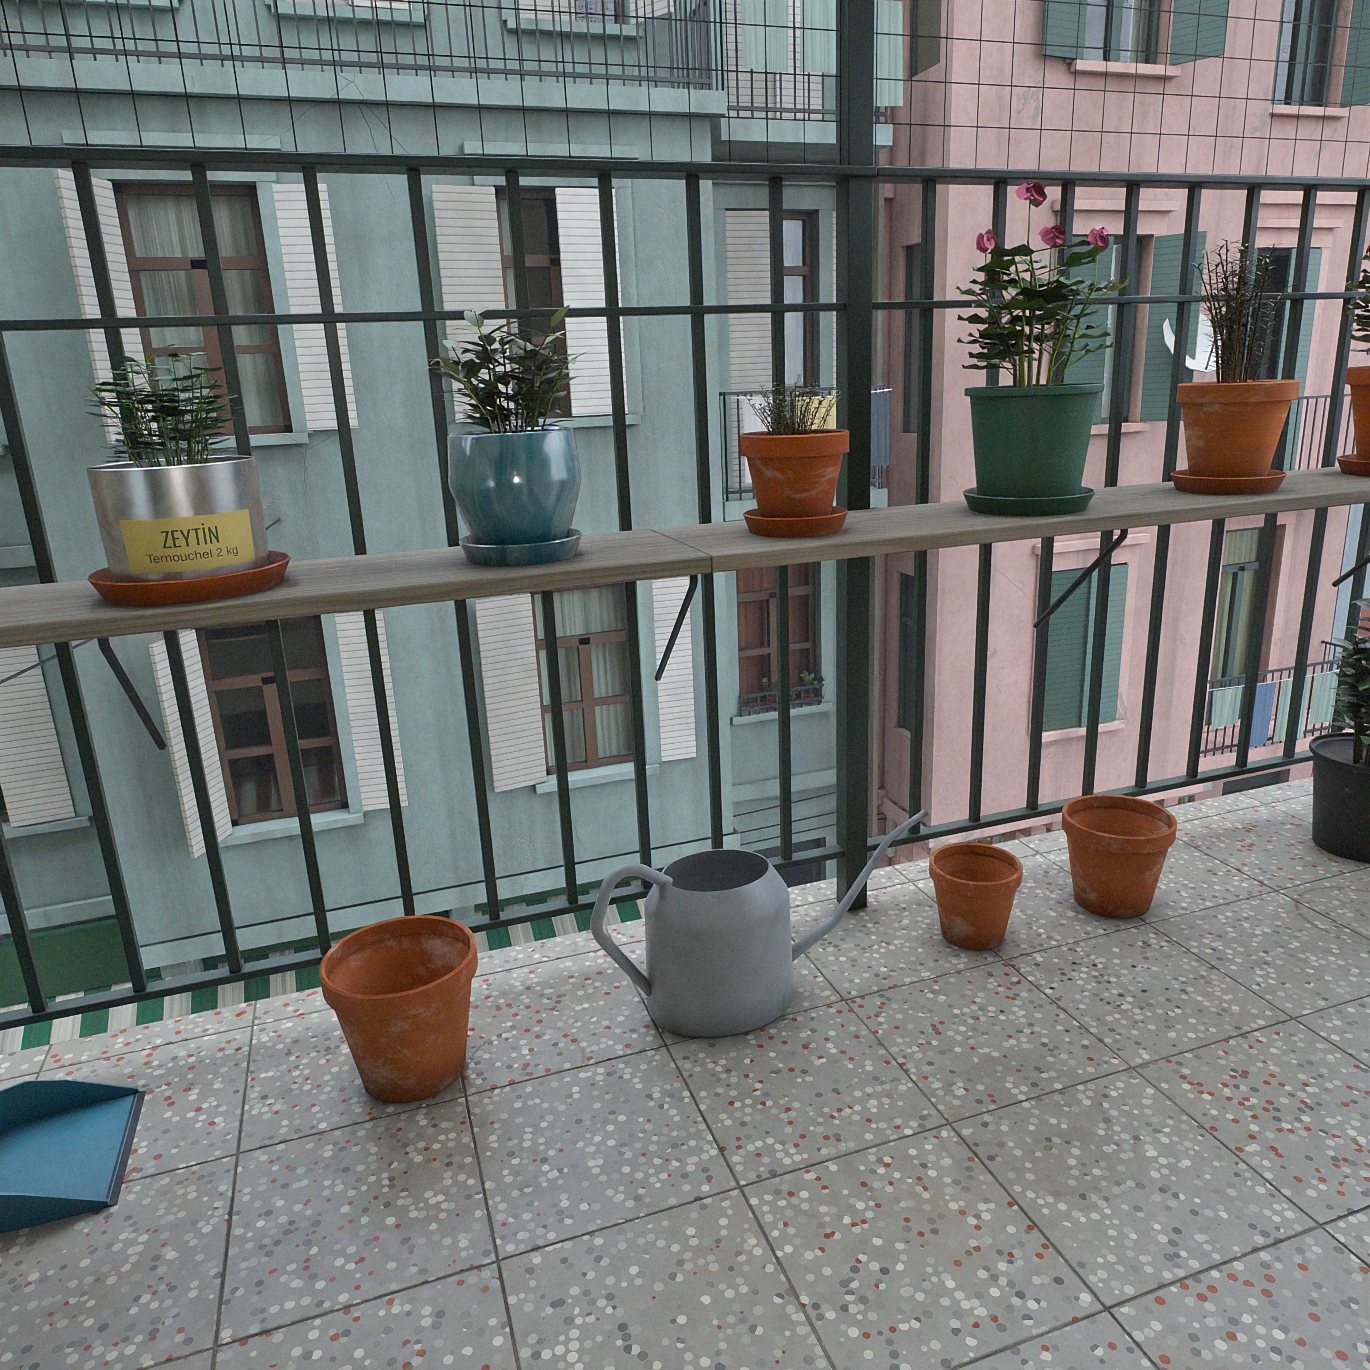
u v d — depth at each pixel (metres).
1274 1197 1.007
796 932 1.519
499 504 1.053
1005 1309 0.900
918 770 1.560
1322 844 1.699
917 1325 0.889
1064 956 1.428
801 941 1.378
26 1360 0.892
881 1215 1.006
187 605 0.947
